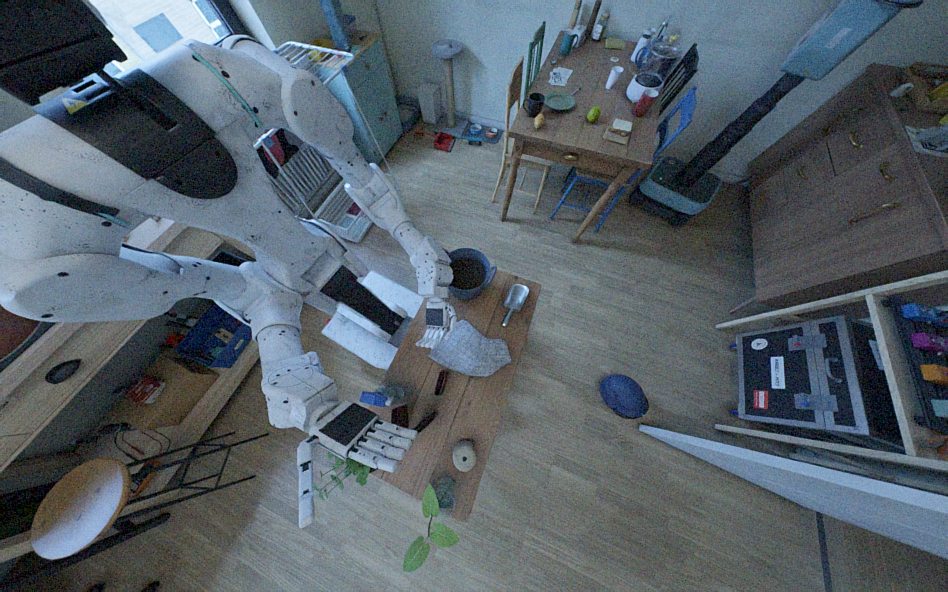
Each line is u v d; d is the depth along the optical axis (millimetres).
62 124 220
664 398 1407
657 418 1367
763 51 1409
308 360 448
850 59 1325
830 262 1155
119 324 847
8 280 220
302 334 1600
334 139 435
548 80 1398
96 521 750
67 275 244
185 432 1229
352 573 1134
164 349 1421
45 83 205
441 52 1799
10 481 1070
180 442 1212
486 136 2354
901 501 529
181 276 360
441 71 2143
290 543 1181
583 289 1692
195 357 1381
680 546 1151
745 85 1550
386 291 1293
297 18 1452
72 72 213
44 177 219
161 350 1410
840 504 828
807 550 1137
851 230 1124
